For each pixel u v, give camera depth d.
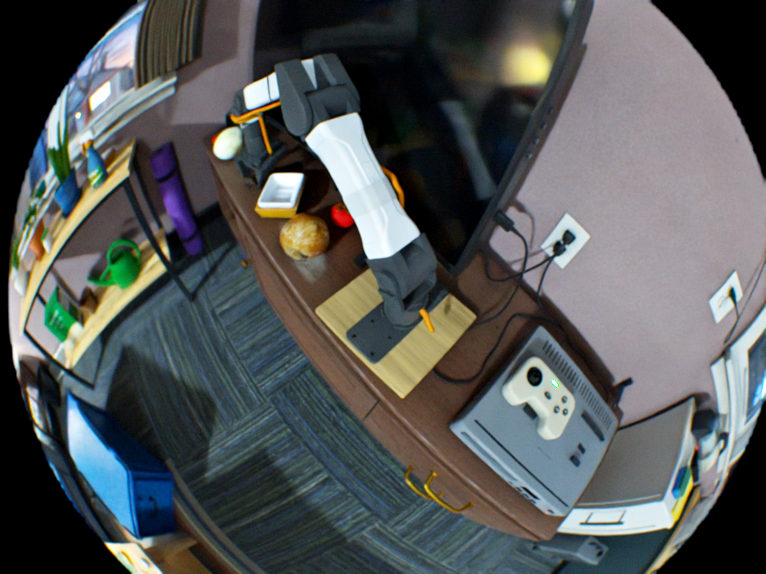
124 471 0.299
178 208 0.865
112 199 0.599
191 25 0.277
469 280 0.584
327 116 0.292
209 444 0.722
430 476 0.470
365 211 0.352
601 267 0.460
